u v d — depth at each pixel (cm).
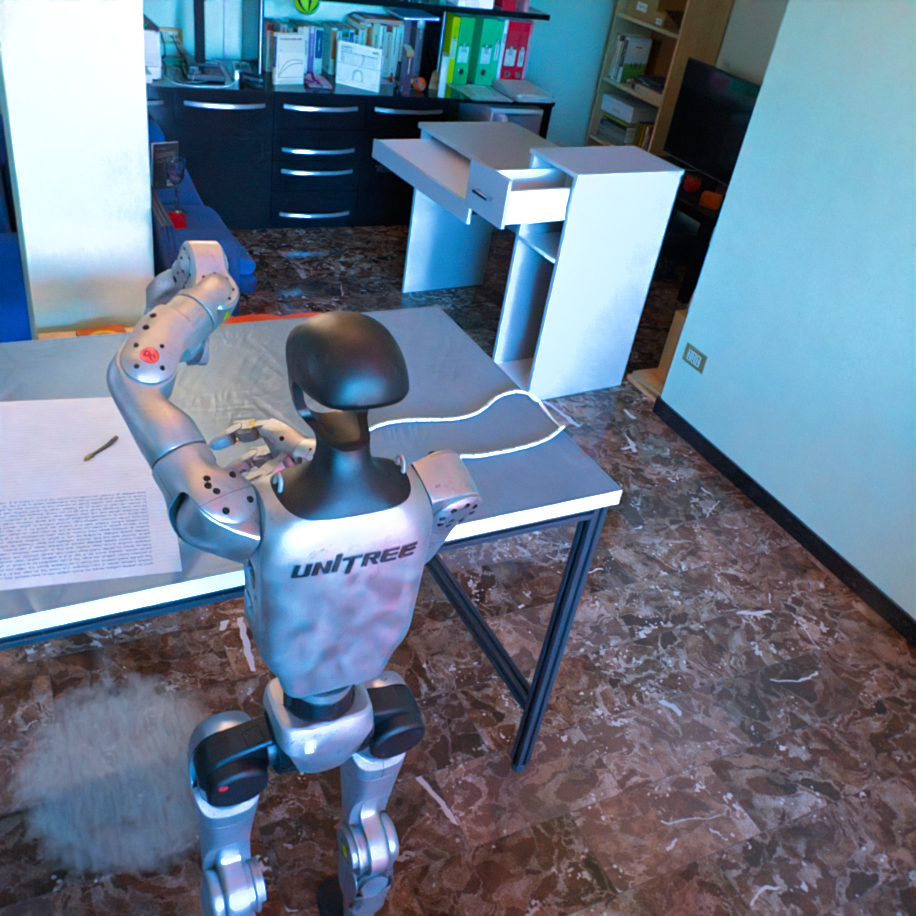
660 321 430.8
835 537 286.5
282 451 136.9
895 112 247.8
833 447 282.3
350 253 442.7
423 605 248.9
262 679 219.6
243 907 136.2
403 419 170.2
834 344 276.5
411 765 205.8
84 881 173.4
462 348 199.0
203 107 401.2
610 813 203.1
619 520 294.7
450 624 244.4
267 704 121.0
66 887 171.9
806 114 274.0
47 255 222.7
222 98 402.5
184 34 433.0
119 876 175.1
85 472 144.5
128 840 181.3
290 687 109.7
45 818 182.5
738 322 310.9
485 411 178.4
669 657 246.5
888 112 249.6
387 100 435.7
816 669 251.1
